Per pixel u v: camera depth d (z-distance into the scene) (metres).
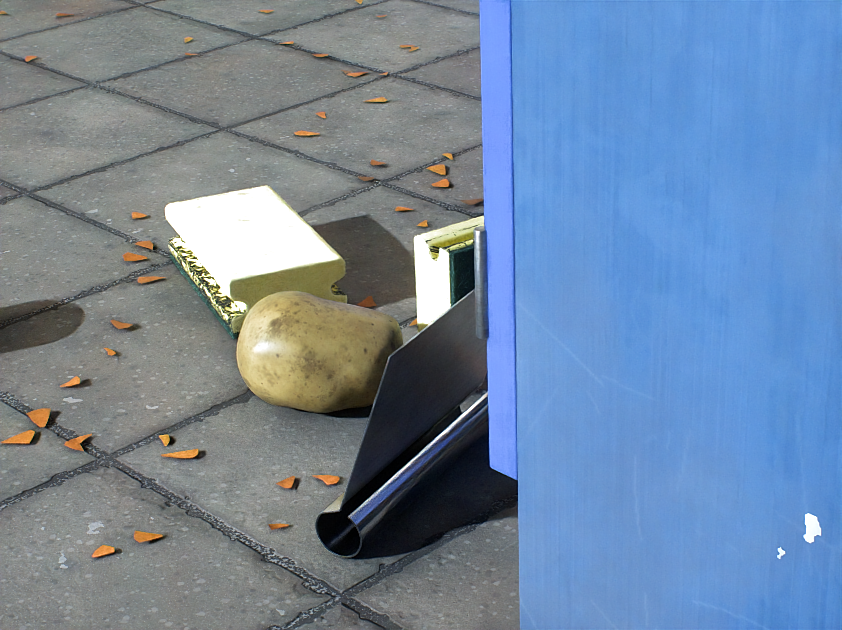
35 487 0.943
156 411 1.018
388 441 0.865
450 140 1.432
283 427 0.994
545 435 0.717
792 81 0.567
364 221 1.276
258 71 1.629
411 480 0.893
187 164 1.403
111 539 0.892
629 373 0.668
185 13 1.829
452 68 1.615
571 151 0.652
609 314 0.666
